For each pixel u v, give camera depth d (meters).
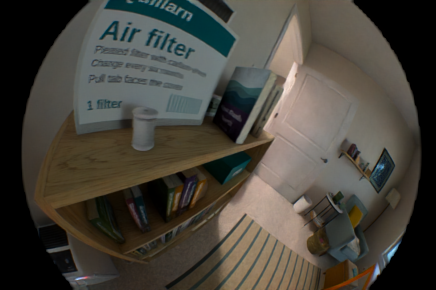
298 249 0.822
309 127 1.263
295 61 1.120
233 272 0.541
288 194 1.584
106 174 0.062
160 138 0.141
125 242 0.160
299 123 1.345
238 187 0.790
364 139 0.749
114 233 0.119
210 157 0.170
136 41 0.061
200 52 0.130
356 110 0.716
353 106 0.738
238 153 0.619
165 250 0.496
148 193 0.320
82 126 0.065
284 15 0.290
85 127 0.069
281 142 1.562
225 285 0.430
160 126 0.169
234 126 0.239
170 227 0.268
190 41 0.106
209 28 0.103
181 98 0.167
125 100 0.101
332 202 0.929
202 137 0.197
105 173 0.062
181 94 0.162
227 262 0.611
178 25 0.076
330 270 0.378
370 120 0.608
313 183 1.415
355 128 0.846
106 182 0.059
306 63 1.102
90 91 0.055
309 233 1.076
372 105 0.511
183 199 0.261
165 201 0.219
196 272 0.477
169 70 0.120
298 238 0.974
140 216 0.164
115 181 0.067
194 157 0.140
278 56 2.091
